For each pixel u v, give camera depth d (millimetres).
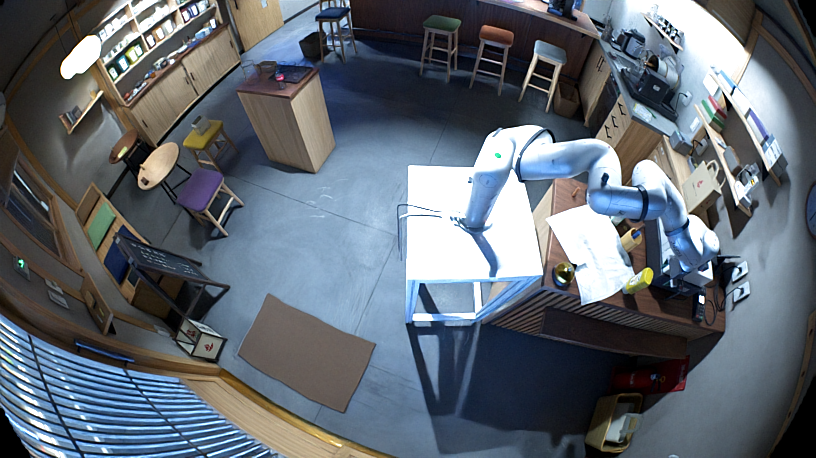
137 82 2068
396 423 1318
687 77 1280
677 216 439
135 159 2312
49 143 1089
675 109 1442
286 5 4010
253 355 1499
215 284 1586
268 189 2197
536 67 2991
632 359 1365
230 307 1672
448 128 2539
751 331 386
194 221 2036
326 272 1833
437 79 2980
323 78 3037
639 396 1051
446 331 1624
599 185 491
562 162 563
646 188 423
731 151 722
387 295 1753
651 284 800
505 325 1483
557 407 1293
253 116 1900
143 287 1335
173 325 1549
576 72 2775
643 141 1584
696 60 1104
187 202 1642
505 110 2704
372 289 1774
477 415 1326
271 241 1950
